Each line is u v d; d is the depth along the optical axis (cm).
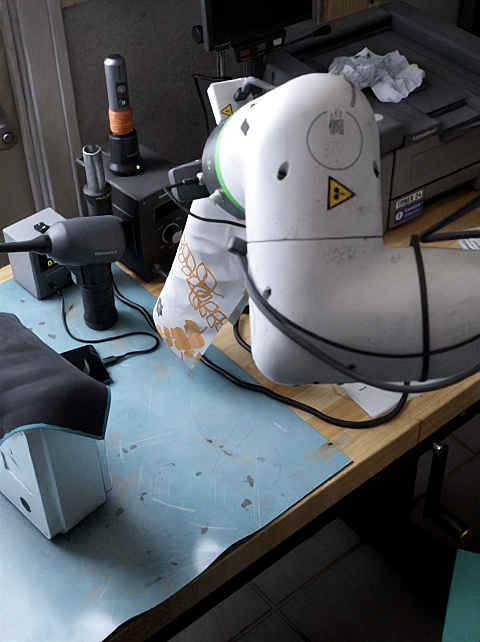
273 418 117.9
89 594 99.7
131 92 163.1
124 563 102.6
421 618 186.9
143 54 160.6
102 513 107.6
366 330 69.1
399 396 120.6
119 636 96.9
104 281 126.0
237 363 125.7
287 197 69.1
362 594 191.2
